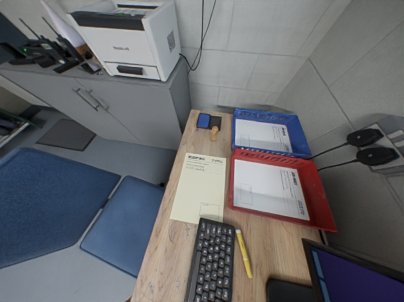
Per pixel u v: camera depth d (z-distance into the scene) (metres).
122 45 0.437
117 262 0.525
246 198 0.401
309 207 0.388
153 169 1.222
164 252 0.332
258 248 0.337
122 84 0.559
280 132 0.547
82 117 0.948
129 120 0.856
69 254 0.877
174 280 0.304
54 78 0.604
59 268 0.839
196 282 0.288
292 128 0.538
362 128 0.314
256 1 0.473
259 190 0.415
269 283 0.294
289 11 0.481
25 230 0.372
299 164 0.447
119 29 0.394
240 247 0.331
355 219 0.324
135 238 0.570
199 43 0.634
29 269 0.835
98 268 0.839
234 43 0.607
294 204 0.392
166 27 0.472
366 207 0.306
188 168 0.460
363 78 0.357
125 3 0.502
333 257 0.202
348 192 0.349
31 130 1.483
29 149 0.345
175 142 1.069
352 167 0.349
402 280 0.136
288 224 0.367
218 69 0.740
